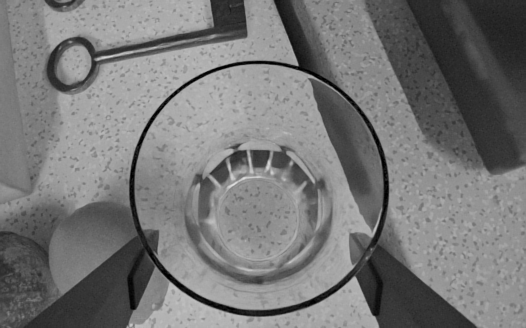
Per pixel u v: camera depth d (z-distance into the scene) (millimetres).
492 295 232
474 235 242
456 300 233
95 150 270
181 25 290
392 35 279
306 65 354
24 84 287
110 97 280
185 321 240
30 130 277
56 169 269
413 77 270
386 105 266
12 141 257
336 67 275
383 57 275
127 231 204
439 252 241
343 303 237
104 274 116
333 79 279
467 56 228
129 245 136
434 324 91
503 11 229
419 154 257
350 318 235
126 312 119
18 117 275
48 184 267
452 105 263
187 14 293
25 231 259
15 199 264
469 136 258
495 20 228
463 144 256
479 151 244
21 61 292
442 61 254
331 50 278
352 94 269
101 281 112
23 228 260
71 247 198
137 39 290
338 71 274
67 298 103
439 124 261
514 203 245
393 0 286
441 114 262
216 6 284
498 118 218
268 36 284
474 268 237
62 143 273
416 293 105
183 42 276
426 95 266
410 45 276
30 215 262
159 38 278
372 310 120
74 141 273
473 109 237
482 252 239
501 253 238
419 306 99
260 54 281
